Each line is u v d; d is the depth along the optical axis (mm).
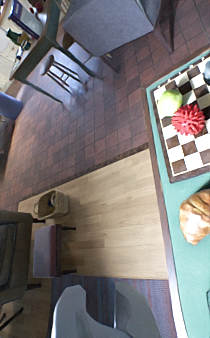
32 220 2045
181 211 424
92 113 2182
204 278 391
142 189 1421
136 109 1714
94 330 131
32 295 1958
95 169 1852
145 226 1318
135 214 1400
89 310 1414
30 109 3709
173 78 587
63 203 1927
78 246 1705
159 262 1180
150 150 582
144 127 1587
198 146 471
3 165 3856
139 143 1572
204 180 452
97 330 131
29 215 2026
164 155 529
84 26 1518
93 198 1755
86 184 1883
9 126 4399
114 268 1386
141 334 129
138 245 1312
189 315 391
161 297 1100
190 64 576
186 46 1534
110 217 1552
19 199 2838
